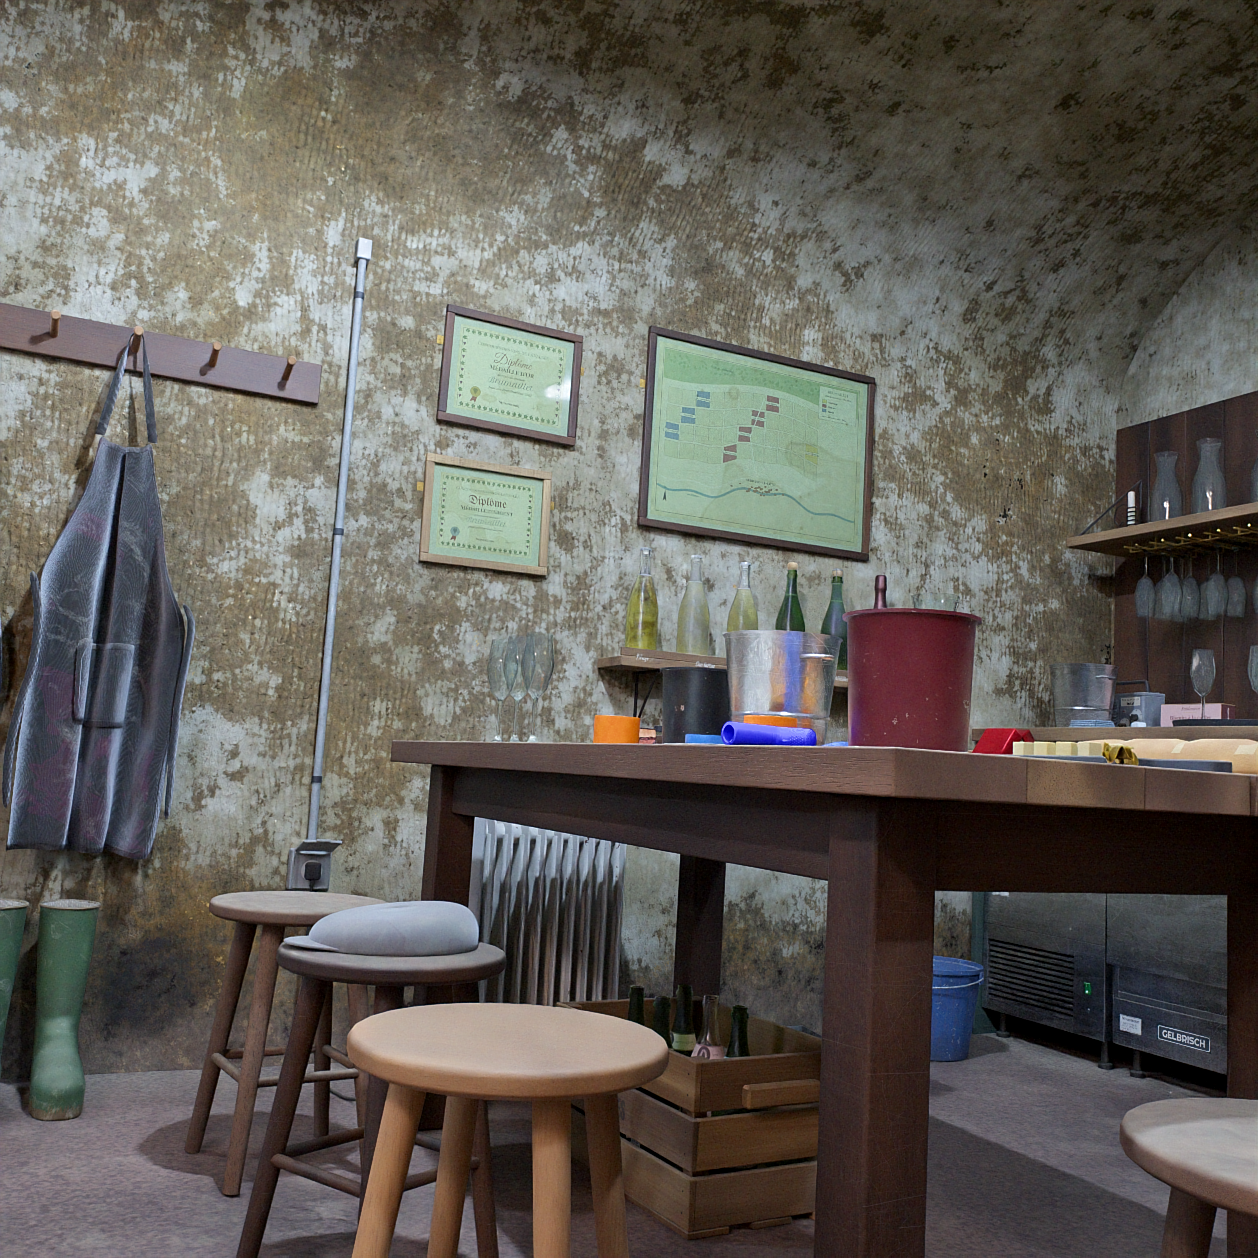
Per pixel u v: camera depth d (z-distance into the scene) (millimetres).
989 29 3081
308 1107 2519
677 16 2990
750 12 3009
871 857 1202
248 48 2855
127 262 2839
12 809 2553
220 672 2861
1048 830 1334
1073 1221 2109
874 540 3719
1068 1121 2760
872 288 3727
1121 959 3238
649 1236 1928
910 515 3790
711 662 3263
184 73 2846
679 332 3455
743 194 3438
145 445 2825
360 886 2962
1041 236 3740
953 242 3708
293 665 2936
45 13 2692
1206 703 3588
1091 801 1198
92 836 2637
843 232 3594
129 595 2705
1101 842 1367
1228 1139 980
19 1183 1996
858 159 3426
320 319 3033
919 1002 1207
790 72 3173
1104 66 3229
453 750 2229
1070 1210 2165
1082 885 1349
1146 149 3516
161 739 2691
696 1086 1947
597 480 3333
